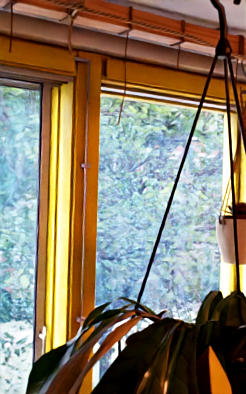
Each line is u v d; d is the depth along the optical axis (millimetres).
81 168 1540
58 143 1621
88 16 1103
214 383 343
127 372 367
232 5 1438
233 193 468
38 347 1527
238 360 439
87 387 1552
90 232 1556
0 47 1406
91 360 361
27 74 1465
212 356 354
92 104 1559
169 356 342
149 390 326
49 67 1481
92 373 1561
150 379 330
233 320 520
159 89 1691
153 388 326
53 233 1614
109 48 1535
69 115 1551
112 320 432
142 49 1596
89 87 1553
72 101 1538
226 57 433
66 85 1573
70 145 1539
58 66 1495
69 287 1534
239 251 1053
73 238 1528
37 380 400
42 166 1535
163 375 333
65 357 394
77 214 1534
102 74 1583
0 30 1382
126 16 1152
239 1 443
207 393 341
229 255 1065
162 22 1202
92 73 1559
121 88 1651
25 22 1400
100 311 473
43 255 1537
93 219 1561
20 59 1436
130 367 368
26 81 1514
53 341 1609
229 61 430
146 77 1652
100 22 1124
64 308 1538
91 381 1558
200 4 1437
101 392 365
